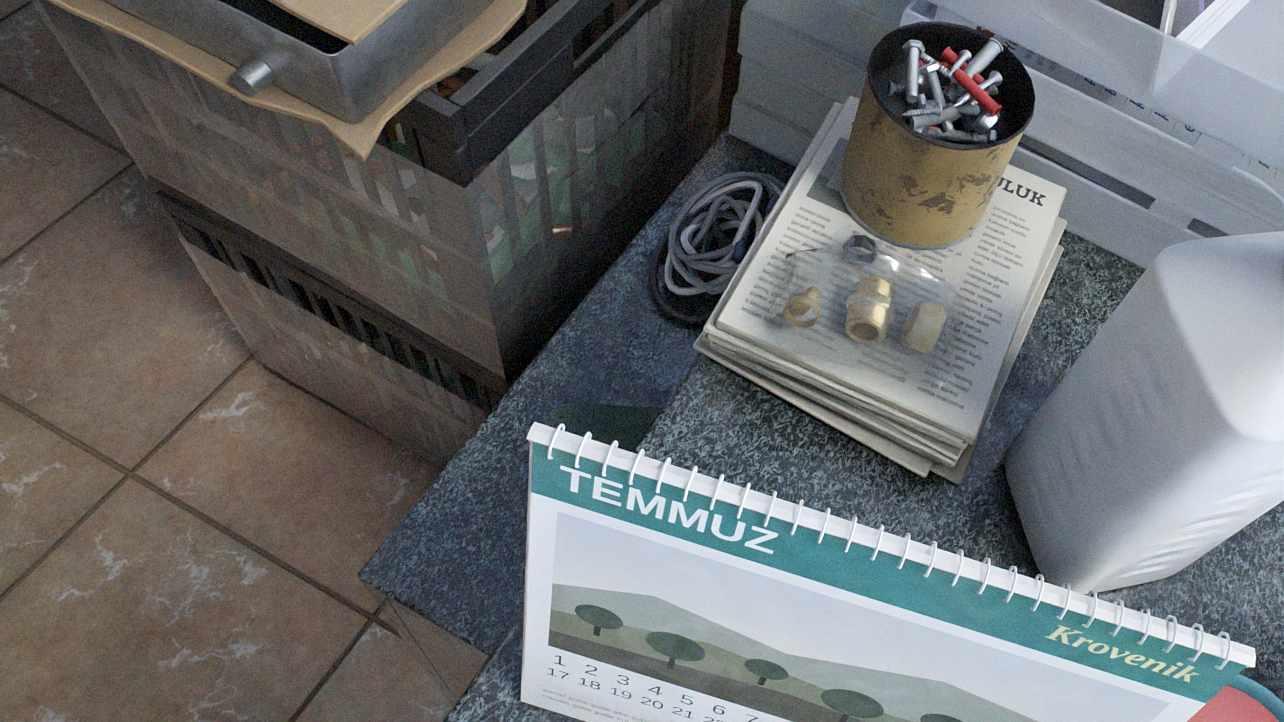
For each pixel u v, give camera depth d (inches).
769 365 19.55
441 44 24.55
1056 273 23.76
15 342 47.16
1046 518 18.94
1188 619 19.62
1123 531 16.60
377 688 42.09
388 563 24.21
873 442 20.13
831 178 21.70
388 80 23.25
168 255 50.98
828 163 21.92
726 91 44.18
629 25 30.59
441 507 25.16
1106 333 16.19
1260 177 22.42
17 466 44.21
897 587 12.21
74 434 45.39
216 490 45.21
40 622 41.12
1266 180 22.40
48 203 51.32
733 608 13.26
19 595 41.51
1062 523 18.21
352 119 22.83
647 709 15.69
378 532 45.52
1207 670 12.07
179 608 42.35
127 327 48.55
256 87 22.37
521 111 26.88
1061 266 23.90
